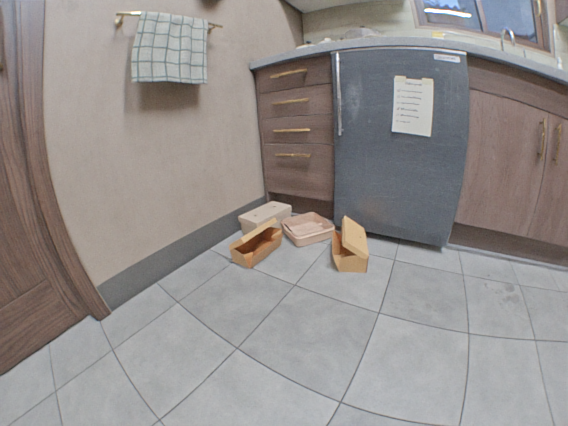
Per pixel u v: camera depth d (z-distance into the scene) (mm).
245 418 305
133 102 514
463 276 644
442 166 665
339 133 792
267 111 1011
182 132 718
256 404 340
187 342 486
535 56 419
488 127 531
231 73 836
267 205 1152
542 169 427
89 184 451
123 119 503
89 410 184
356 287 681
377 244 917
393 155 754
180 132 710
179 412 289
